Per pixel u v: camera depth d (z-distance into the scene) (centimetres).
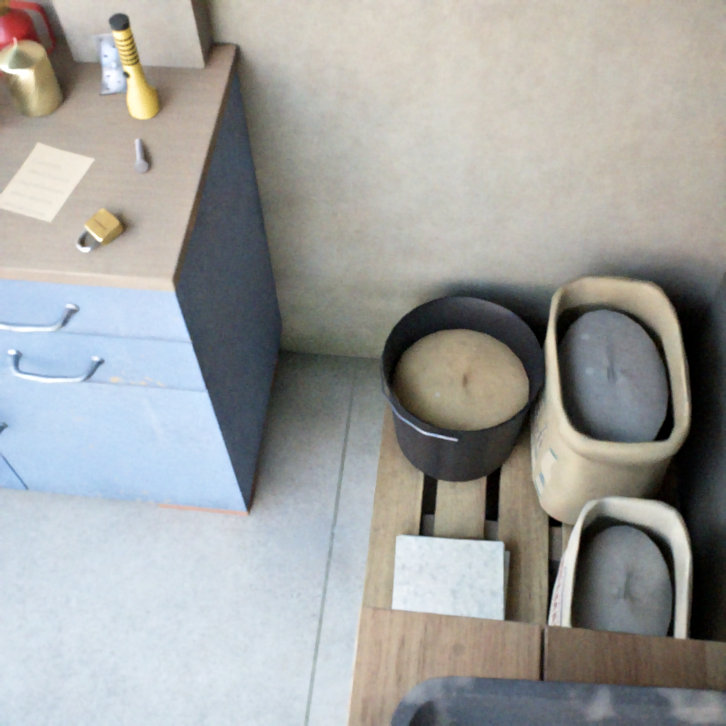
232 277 157.3
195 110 137.2
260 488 199.6
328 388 212.1
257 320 180.7
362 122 155.8
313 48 144.2
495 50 140.7
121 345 138.0
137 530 195.5
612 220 168.8
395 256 184.2
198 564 191.2
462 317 185.8
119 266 122.4
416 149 159.5
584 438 153.3
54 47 140.3
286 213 177.3
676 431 154.3
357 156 162.5
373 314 201.7
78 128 136.0
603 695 80.8
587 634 96.6
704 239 170.3
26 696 178.5
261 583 188.7
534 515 185.0
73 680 179.8
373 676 95.0
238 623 184.6
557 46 138.8
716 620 164.5
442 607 170.6
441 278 188.4
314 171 166.9
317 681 178.3
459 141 156.8
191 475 173.9
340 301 199.0
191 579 189.6
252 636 183.1
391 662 95.7
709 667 94.4
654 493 173.6
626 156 155.5
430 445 176.1
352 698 93.9
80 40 139.7
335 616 184.8
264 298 185.7
